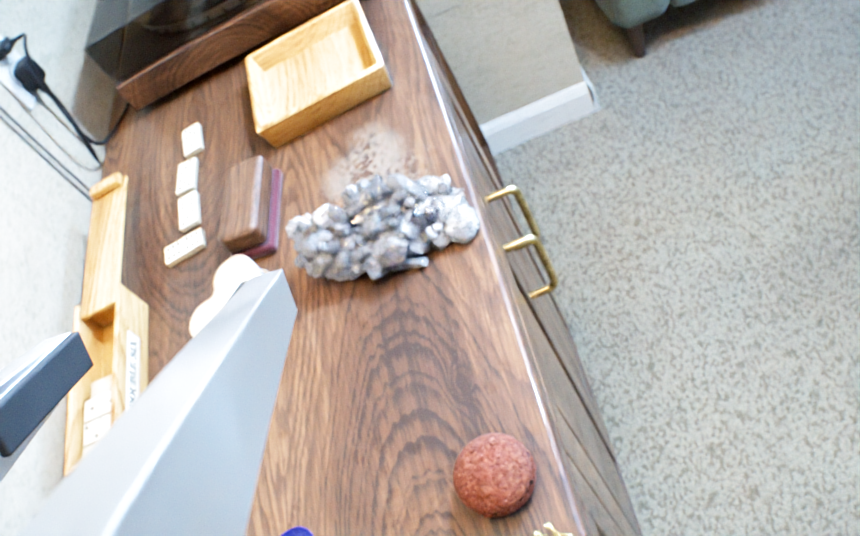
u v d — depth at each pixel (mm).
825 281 1295
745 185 1470
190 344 91
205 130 865
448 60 1556
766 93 1570
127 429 67
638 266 1470
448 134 701
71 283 797
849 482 1097
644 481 1241
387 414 565
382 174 704
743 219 1432
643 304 1422
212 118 873
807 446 1158
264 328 102
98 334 725
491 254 608
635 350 1378
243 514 73
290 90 825
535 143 1748
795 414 1194
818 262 1320
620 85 1746
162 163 865
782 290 1322
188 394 72
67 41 968
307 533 395
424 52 786
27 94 827
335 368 606
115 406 617
